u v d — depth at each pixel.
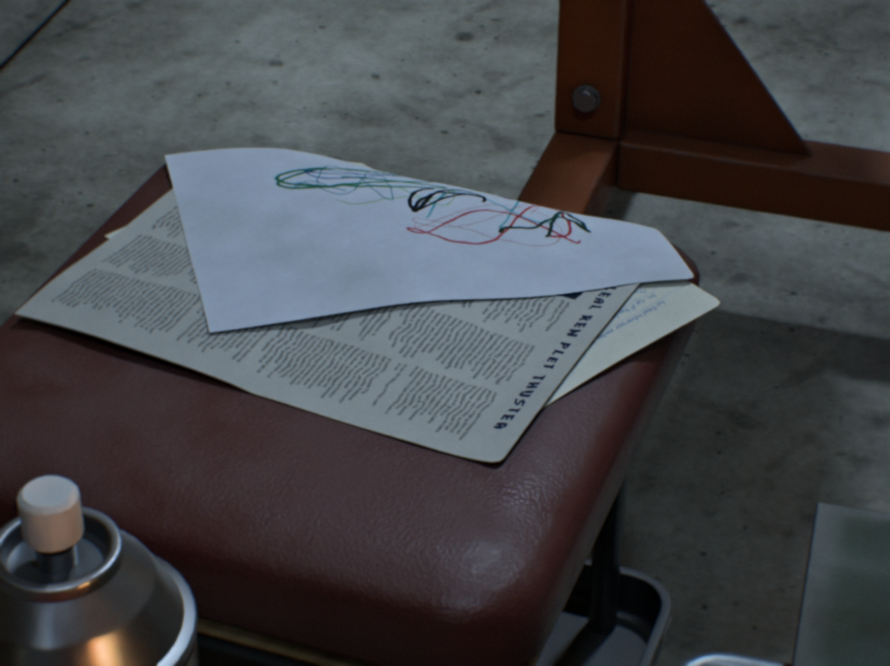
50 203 1.972
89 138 2.086
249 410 0.999
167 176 1.201
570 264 1.109
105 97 2.165
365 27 2.319
